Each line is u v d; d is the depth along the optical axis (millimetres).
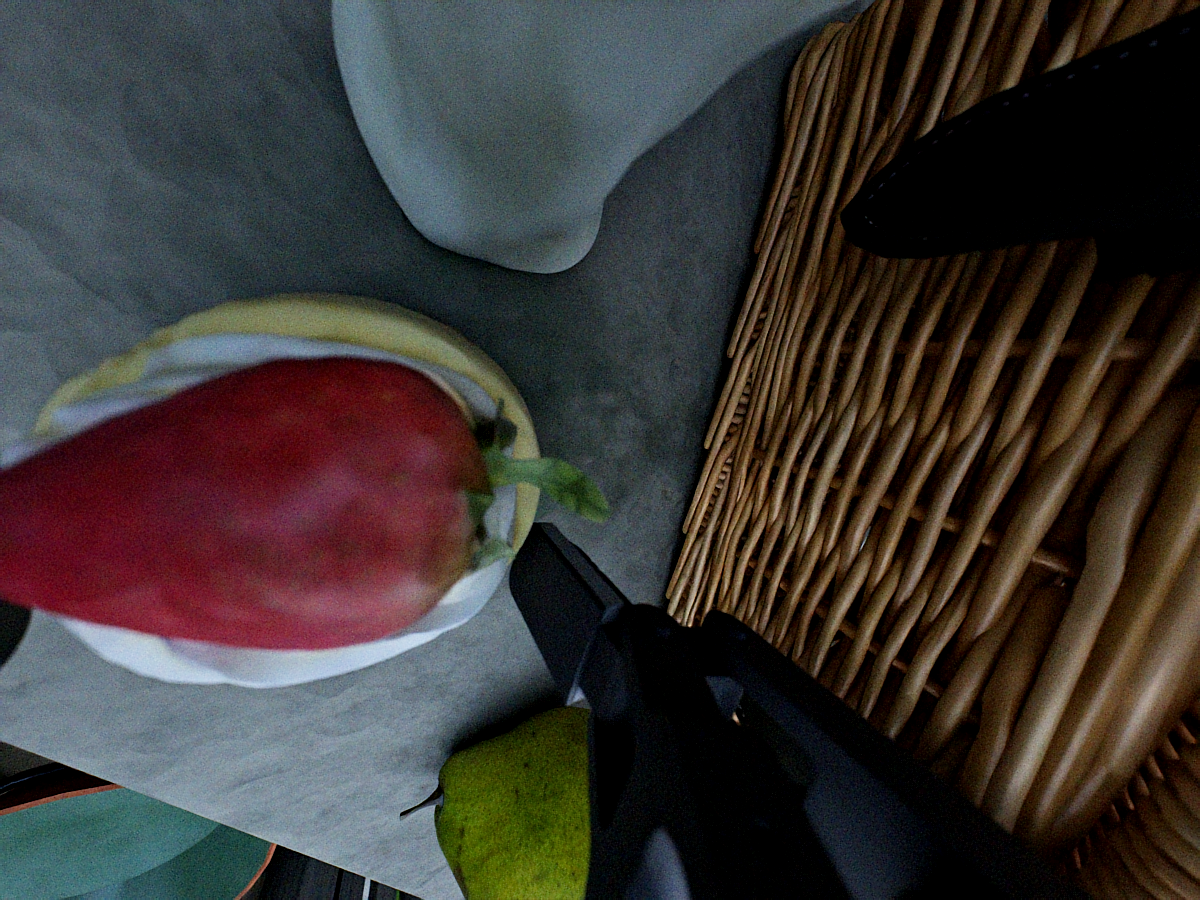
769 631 119
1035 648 65
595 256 100
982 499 72
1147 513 55
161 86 55
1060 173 53
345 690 104
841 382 103
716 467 138
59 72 51
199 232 62
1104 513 58
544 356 102
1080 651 59
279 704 95
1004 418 70
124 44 53
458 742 134
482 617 121
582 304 103
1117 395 60
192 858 255
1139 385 56
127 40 53
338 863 124
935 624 80
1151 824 52
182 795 91
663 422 134
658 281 113
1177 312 53
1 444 59
